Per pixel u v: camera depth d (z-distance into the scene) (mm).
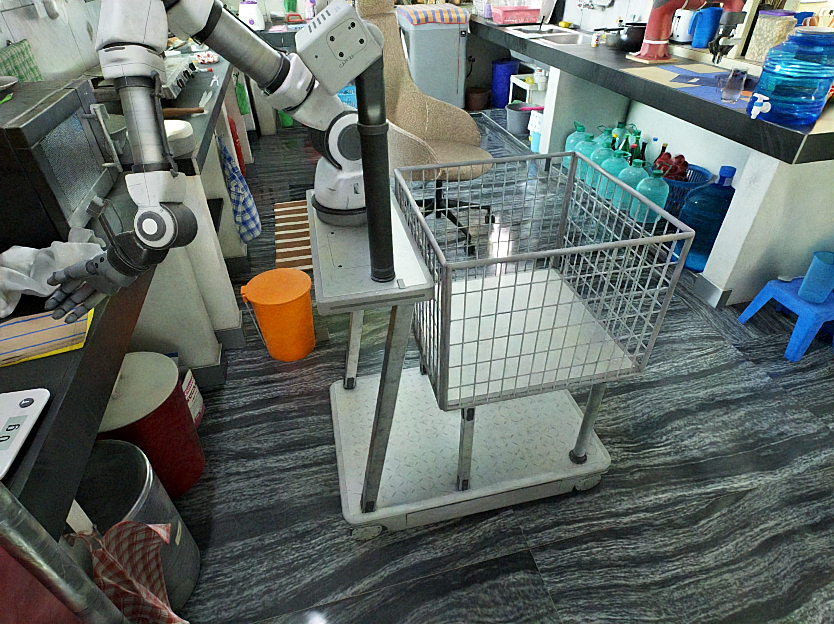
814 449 1618
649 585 1279
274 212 3110
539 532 1398
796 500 1471
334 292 876
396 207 1164
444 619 1220
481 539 1384
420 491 1339
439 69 4462
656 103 2382
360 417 1553
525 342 1283
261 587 1285
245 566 1329
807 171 1906
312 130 1018
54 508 666
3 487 309
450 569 1318
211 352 1806
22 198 1027
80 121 1221
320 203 1082
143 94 707
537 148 3810
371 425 1526
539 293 1464
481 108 4828
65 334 840
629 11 3361
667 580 1289
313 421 1736
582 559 1336
